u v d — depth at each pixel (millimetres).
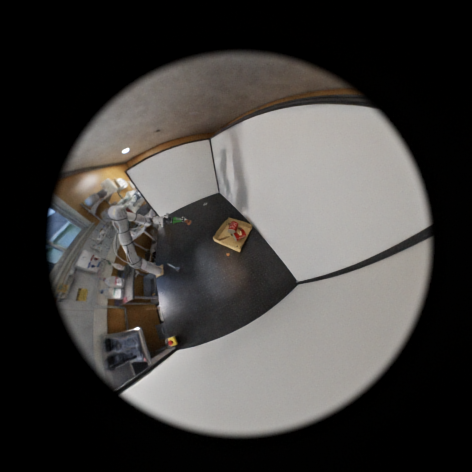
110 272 413
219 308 526
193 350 278
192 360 180
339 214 192
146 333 477
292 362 77
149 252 1232
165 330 661
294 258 553
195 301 536
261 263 708
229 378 81
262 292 580
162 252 769
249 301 548
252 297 563
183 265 697
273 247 756
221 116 635
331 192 185
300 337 141
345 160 84
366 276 100
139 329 298
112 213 164
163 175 699
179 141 1248
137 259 380
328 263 305
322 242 310
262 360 124
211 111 443
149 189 695
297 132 136
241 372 98
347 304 108
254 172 487
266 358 127
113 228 597
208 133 1440
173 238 874
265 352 154
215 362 161
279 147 241
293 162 244
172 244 827
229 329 433
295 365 66
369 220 95
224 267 695
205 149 730
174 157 611
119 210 194
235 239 807
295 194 337
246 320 471
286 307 388
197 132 1198
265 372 79
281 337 191
